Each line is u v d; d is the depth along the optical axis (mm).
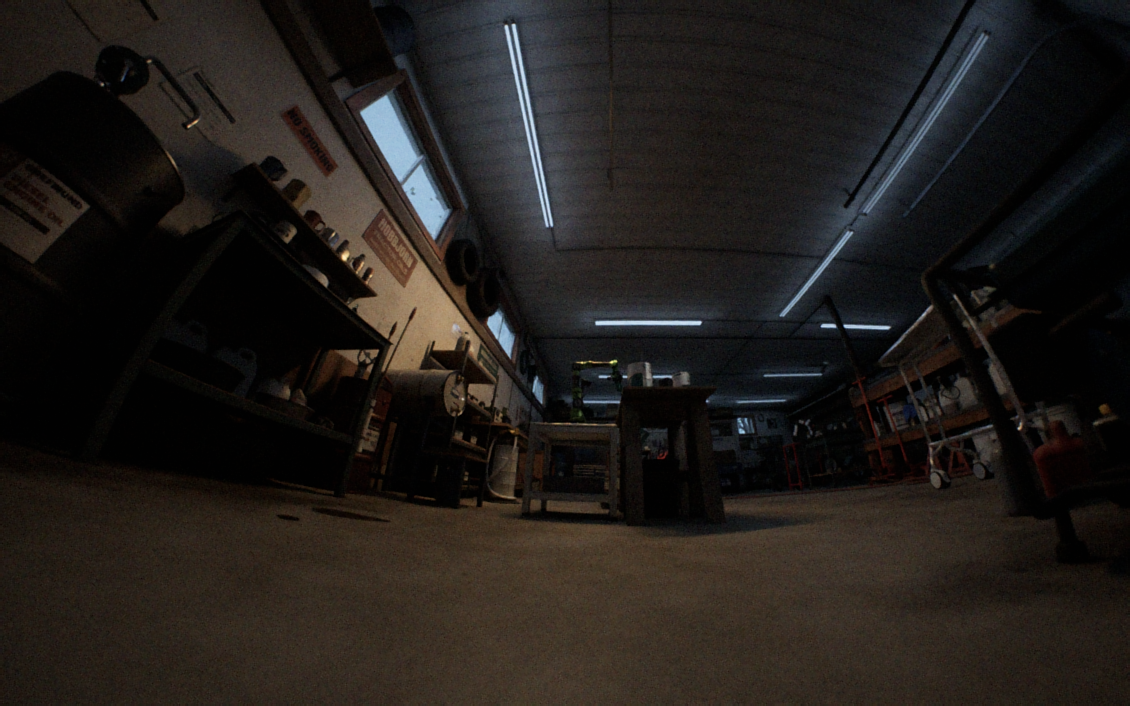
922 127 1846
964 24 974
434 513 1124
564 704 139
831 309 4647
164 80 420
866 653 141
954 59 1241
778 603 281
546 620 277
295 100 1011
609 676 173
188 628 91
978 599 141
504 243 4171
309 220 1171
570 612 304
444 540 642
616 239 4063
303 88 1032
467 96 2291
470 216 3370
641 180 3185
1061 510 129
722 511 1210
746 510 1690
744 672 160
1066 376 138
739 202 3315
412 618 231
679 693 147
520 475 5169
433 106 2307
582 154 2917
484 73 2108
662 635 241
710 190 3215
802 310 5293
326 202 1388
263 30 701
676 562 552
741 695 134
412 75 1913
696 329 6202
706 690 146
